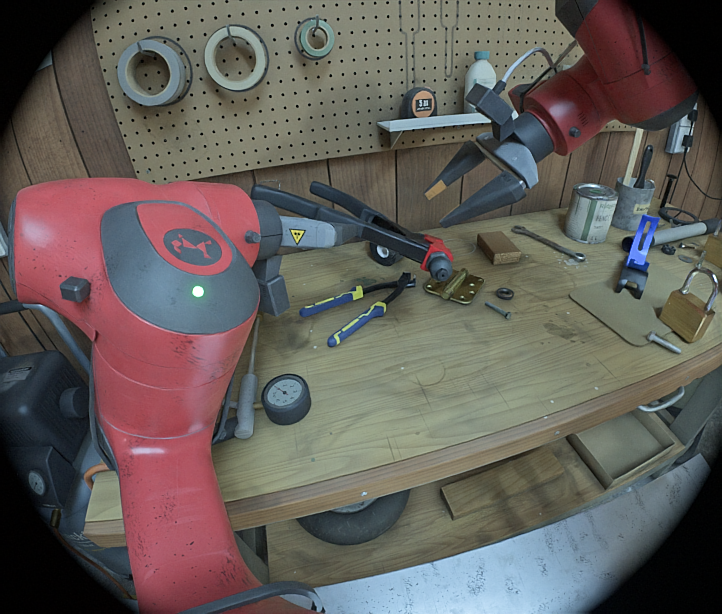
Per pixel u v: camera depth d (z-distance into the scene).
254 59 0.616
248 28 0.583
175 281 0.168
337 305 0.683
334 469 0.414
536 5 0.659
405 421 0.462
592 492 0.926
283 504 0.382
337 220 0.446
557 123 0.356
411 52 0.671
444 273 0.396
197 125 0.655
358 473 0.408
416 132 0.767
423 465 0.409
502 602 0.387
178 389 0.191
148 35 0.546
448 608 0.390
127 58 0.509
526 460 1.003
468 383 0.506
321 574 0.827
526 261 0.773
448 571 0.428
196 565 0.161
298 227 0.332
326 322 0.647
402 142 0.772
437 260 0.409
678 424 1.009
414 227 0.933
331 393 0.510
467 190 0.908
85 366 0.779
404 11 0.624
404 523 0.923
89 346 0.895
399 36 0.649
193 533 0.177
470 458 0.422
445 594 0.405
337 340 0.585
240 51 0.602
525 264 0.763
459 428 0.447
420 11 0.629
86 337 0.877
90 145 0.640
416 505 0.962
